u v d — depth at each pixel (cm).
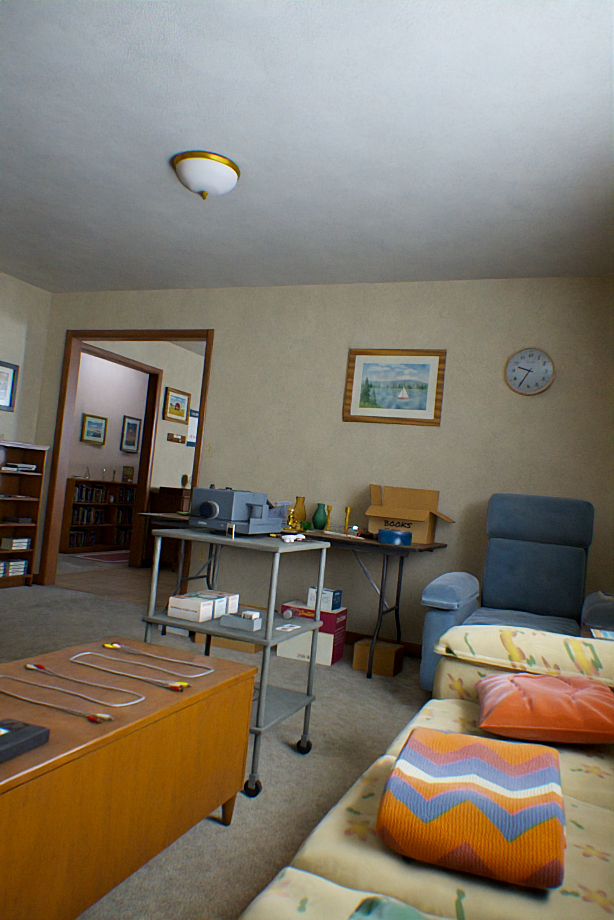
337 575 450.8
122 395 857.6
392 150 280.8
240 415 489.2
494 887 103.0
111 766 139.3
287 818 201.9
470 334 428.8
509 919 96.4
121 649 202.5
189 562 495.3
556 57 213.8
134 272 486.9
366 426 451.1
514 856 102.5
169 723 158.1
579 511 347.9
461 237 364.7
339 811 122.6
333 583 451.5
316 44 218.9
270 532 249.3
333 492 456.5
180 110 266.2
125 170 323.9
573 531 345.8
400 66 225.8
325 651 385.5
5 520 539.0
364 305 458.4
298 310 477.6
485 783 118.5
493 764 125.7
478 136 263.7
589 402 398.3
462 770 123.9
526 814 107.6
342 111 255.8
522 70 221.7
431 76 229.5
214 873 169.5
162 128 281.4
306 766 240.8
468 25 203.4
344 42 216.6
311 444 465.6
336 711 304.9
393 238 375.5
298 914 91.9
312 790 221.8
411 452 437.7
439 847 105.9
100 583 586.0
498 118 250.3
